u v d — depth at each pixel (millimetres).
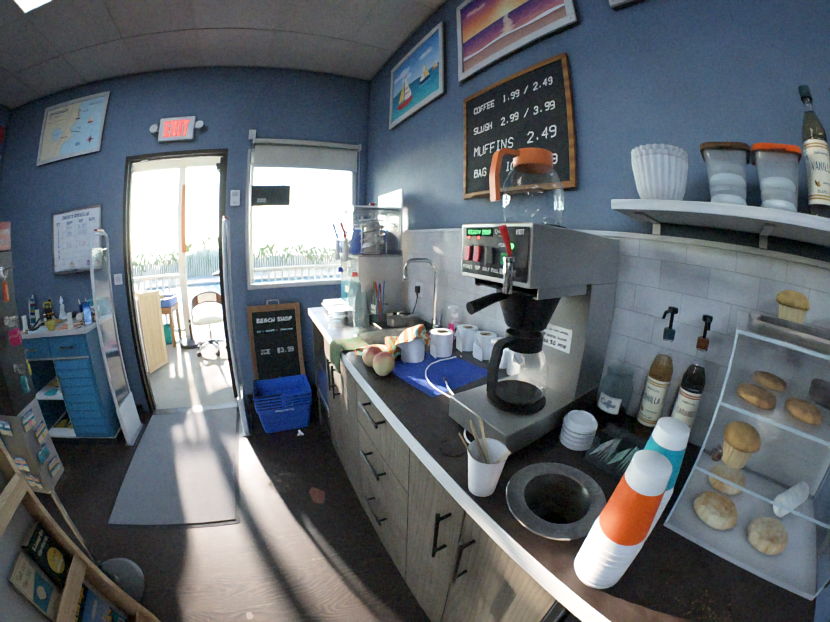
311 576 968
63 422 1206
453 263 1505
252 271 4308
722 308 466
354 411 1247
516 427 607
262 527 1187
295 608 792
